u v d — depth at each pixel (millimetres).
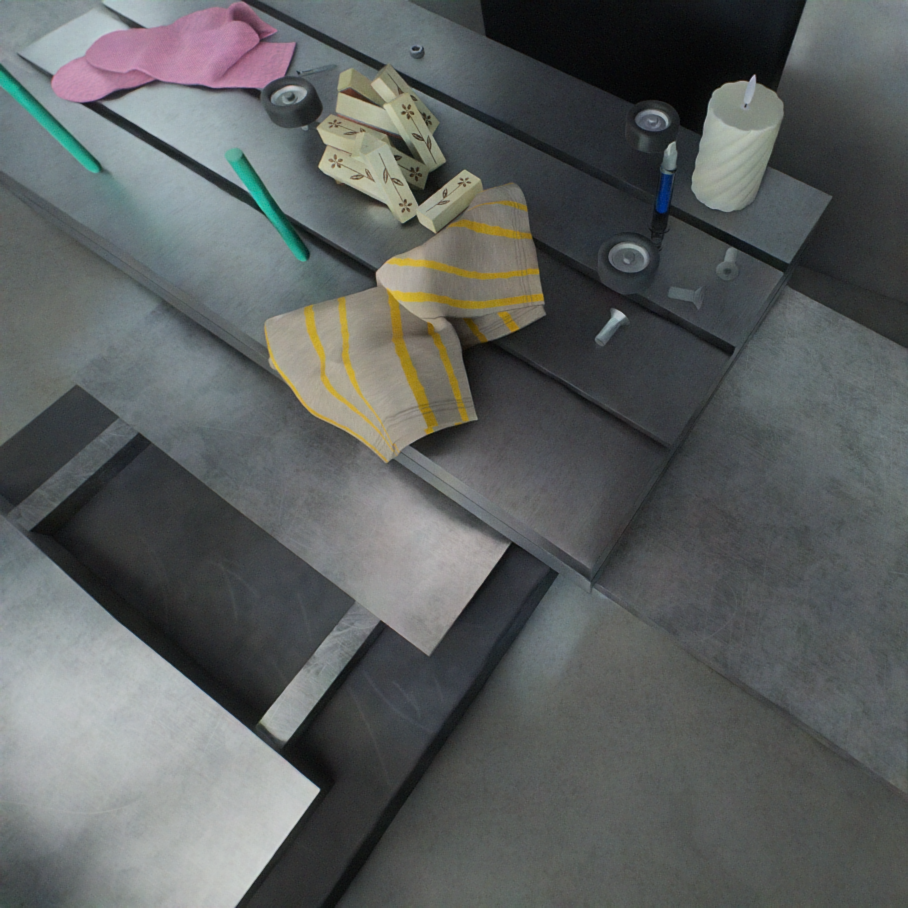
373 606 686
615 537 498
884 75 761
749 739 734
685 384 523
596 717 771
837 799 691
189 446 755
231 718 646
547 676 805
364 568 701
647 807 713
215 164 625
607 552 510
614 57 951
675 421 508
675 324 576
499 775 752
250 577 758
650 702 771
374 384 462
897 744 534
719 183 578
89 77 671
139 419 776
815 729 542
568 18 941
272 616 738
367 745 681
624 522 492
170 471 816
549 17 961
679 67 898
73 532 779
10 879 584
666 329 547
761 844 680
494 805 736
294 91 622
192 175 618
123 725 637
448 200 579
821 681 554
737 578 587
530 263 563
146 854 597
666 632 589
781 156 945
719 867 675
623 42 919
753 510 606
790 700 551
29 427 840
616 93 1007
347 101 580
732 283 570
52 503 762
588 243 588
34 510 758
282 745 652
